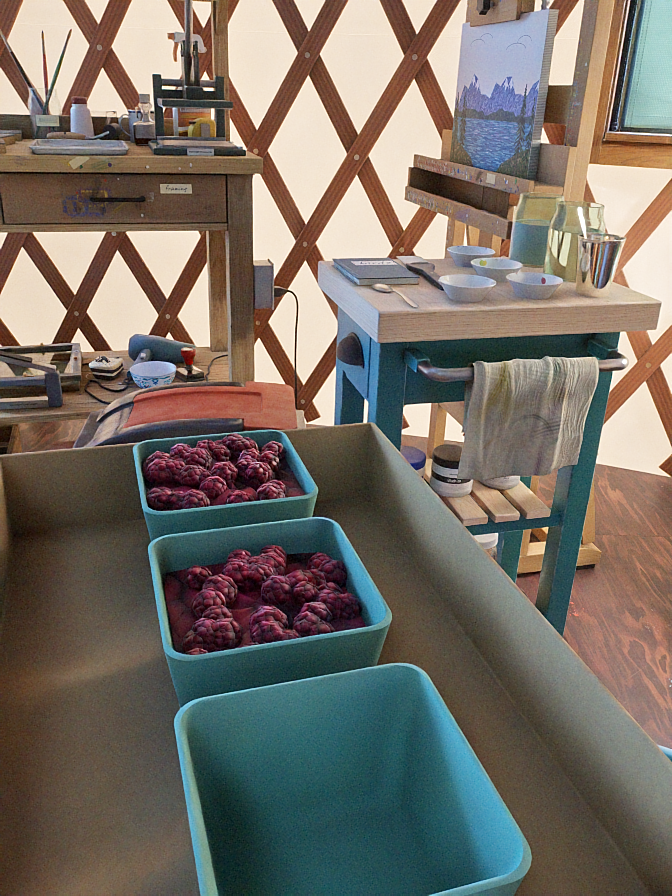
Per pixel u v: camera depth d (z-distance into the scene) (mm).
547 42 1456
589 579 1868
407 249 2352
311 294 2504
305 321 2545
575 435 1133
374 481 597
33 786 352
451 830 297
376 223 2377
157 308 2555
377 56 2193
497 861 266
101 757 369
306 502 466
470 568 448
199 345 2624
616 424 2408
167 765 366
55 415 1917
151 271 2534
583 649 1629
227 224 1839
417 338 1066
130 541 543
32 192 1700
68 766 363
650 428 2373
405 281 1184
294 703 320
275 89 2274
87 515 556
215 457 521
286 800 332
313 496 468
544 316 1103
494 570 419
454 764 297
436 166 1849
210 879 249
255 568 404
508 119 1608
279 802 331
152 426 1362
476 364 1058
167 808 344
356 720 332
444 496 1355
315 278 2455
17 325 2611
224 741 315
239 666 340
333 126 2266
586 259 1134
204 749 313
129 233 2485
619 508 2199
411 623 470
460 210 1683
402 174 2304
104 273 2505
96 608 473
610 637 1668
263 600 396
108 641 445
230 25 2222
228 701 311
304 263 2467
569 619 1721
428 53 2130
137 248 2504
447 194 1980
